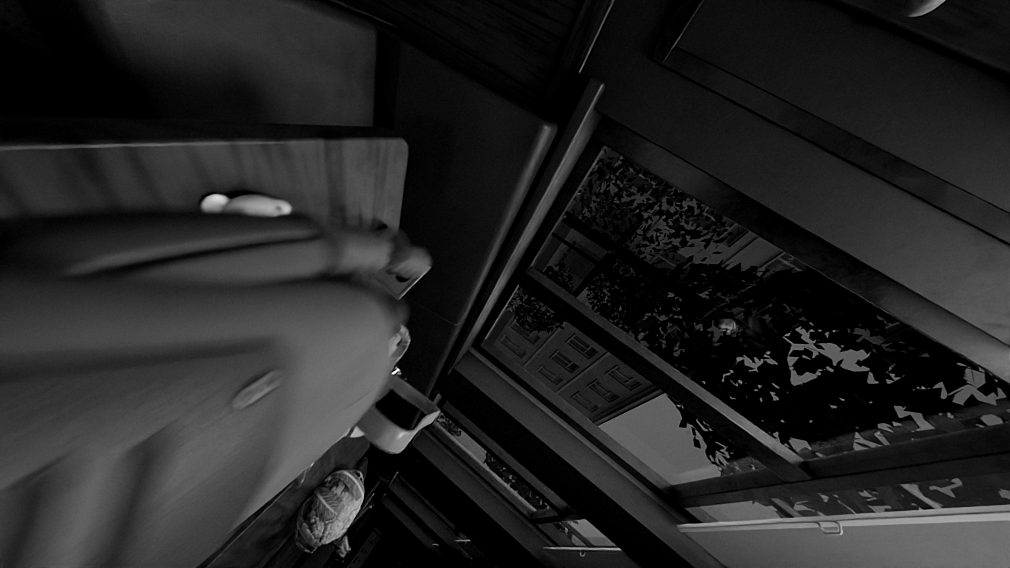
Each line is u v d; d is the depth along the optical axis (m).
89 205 0.146
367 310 0.054
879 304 0.533
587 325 0.910
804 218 0.420
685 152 0.453
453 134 0.513
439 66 0.456
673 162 0.587
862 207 0.386
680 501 1.102
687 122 0.434
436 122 0.511
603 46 0.441
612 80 0.456
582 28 0.438
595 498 1.134
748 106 0.389
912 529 0.631
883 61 0.323
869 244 0.399
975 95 0.304
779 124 0.383
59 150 0.128
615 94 0.463
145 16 0.272
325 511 0.854
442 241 0.679
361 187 0.297
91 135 0.137
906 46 0.311
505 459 1.784
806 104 0.366
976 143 0.318
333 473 0.954
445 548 3.810
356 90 0.494
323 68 0.429
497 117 0.471
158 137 0.154
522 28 0.481
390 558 5.975
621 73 0.446
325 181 0.256
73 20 0.263
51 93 0.464
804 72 0.355
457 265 0.710
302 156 0.224
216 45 0.323
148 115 0.313
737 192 0.558
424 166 0.574
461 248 0.671
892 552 0.681
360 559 5.787
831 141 0.367
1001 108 0.301
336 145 0.243
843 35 0.328
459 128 0.503
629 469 1.166
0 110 0.433
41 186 0.130
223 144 0.178
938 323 0.506
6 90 0.430
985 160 0.321
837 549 0.756
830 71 0.344
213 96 0.346
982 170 0.325
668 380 0.856
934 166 0.340
